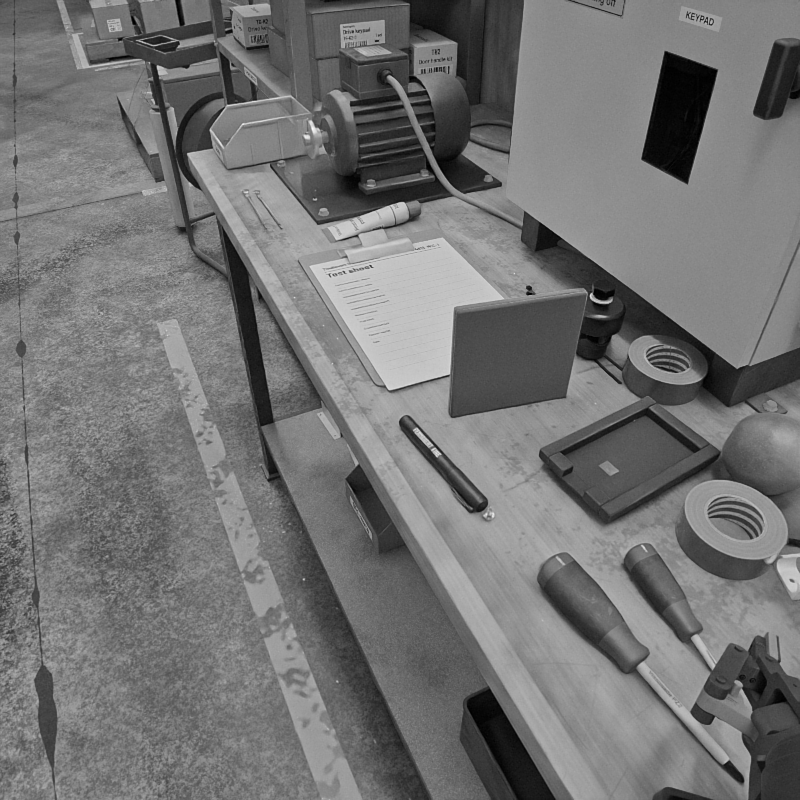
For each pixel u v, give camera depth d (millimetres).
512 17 1344
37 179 3441
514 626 528
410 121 1008
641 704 479
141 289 2597
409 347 797
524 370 691
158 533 1710
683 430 658
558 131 802
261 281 927
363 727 1340
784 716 325
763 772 206
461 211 1079
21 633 1493
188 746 1309
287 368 2217
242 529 1719
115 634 1494
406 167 1133
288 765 1283
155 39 2251
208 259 2721
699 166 625
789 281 600
